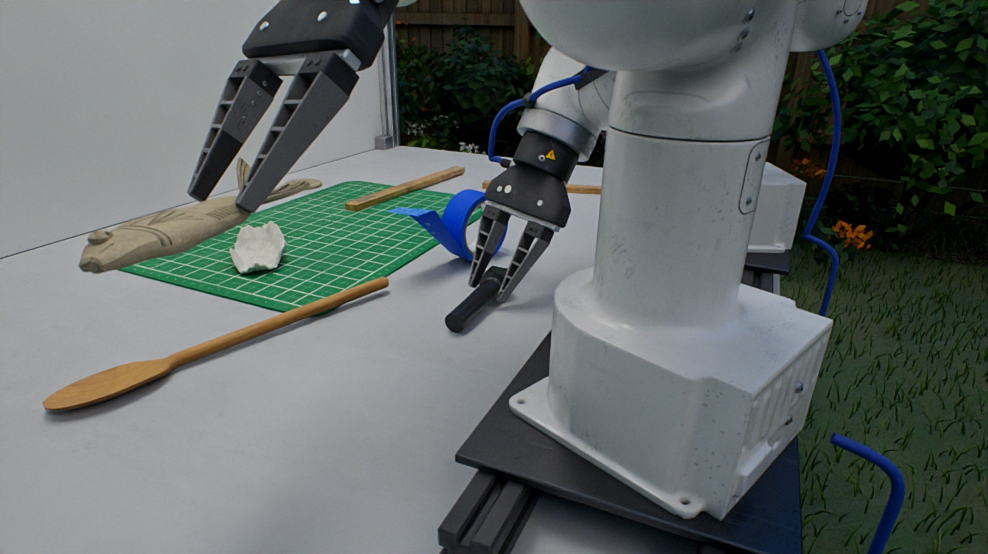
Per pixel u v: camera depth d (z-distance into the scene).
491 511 0.292
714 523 0.280
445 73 3.707
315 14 0.291
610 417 0.302
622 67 0.200
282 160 0.276
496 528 0.282
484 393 0.439
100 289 0.594
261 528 0.317
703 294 0.288
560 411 0.335
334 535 0.314
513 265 0.562
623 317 0.303
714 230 0.274
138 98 0.781
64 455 0.366
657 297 0.291
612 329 0.301
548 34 0.193
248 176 0.274
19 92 0.653
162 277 0.618
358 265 0.660
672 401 0.270
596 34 0.180
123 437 0.384
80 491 0.338
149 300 0.573
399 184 1.009
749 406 0.253
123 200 0.789
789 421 0.308
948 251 2.789
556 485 0.301
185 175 0.870
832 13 0.472
